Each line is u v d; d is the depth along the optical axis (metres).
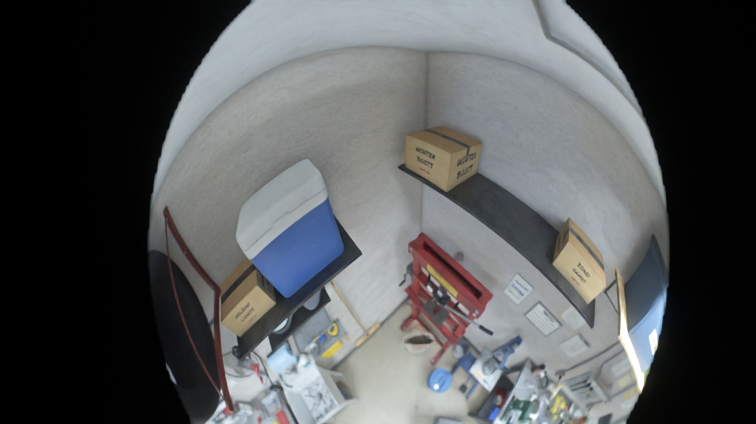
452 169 0.752
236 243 0.502
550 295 0.879
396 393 1.882
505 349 1.251
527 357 1.315
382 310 2.202
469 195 0.818
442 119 0.958
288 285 0.542
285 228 0.435
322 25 0.161
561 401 0.844
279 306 0.544
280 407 0.943
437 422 1.259
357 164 0.887
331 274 0.644
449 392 1.868
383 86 0.698
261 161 0.466
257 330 0.464
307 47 0.261
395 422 1.635
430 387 1.742
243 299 0.401
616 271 0.322
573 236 0.472
